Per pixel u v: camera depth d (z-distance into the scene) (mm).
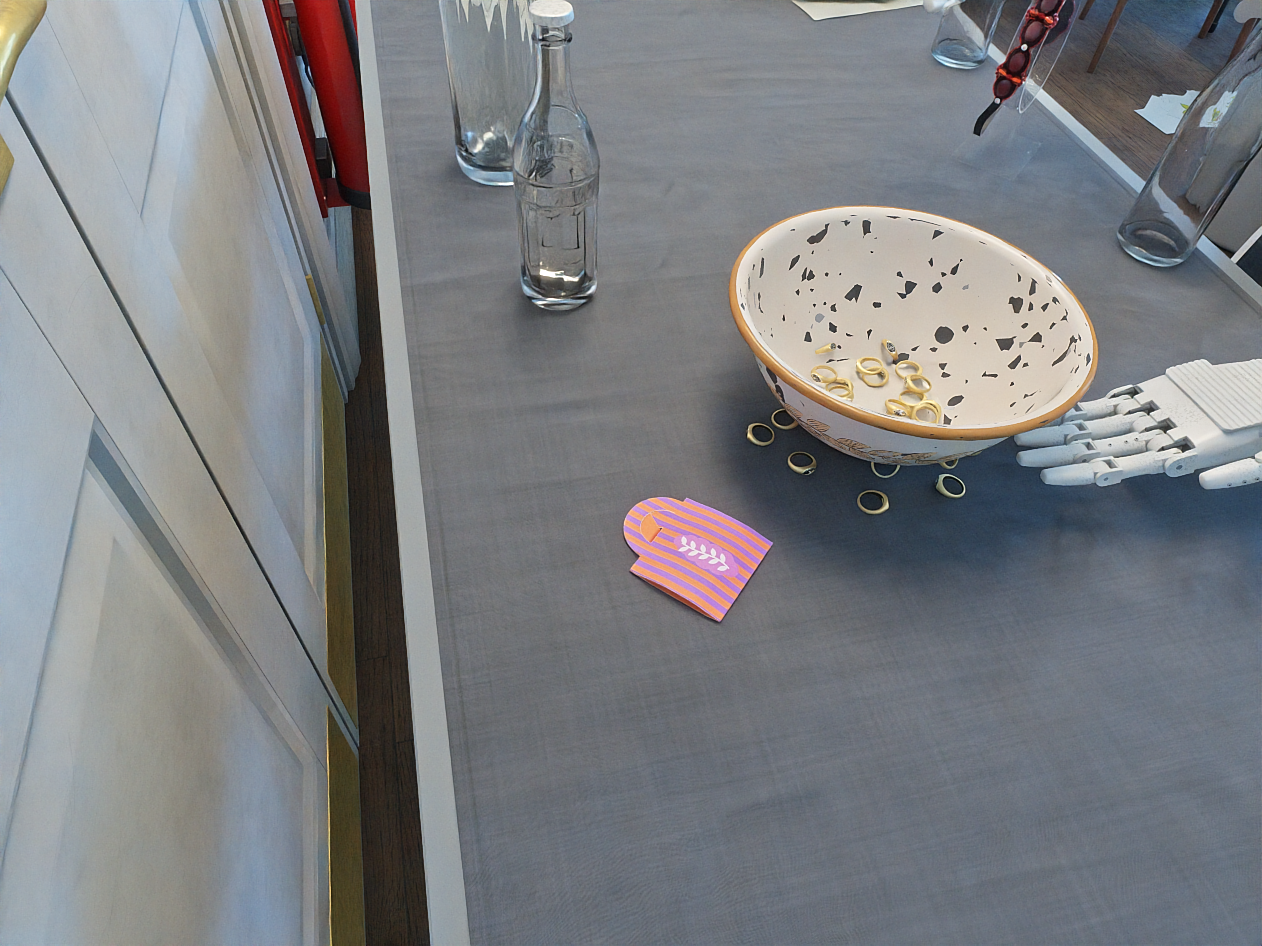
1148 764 465
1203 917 417
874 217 632
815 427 543
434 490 566
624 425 610
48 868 401
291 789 836
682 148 856
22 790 400
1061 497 584
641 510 559
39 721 423
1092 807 449
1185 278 751
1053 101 956
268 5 1229
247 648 752
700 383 641
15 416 427
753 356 663
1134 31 2880
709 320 688
